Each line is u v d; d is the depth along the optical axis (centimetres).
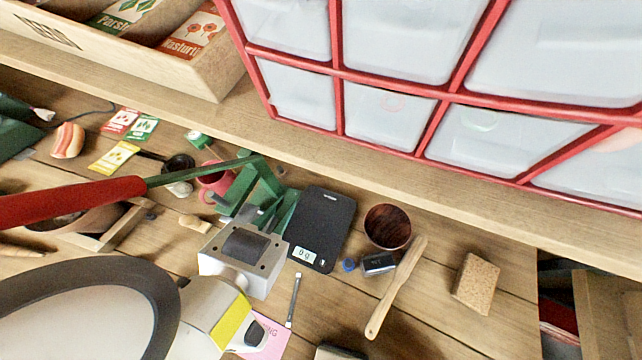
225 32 24.3
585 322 51.7
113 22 28.4
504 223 18.2
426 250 59.3
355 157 21.8
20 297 13.7
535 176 17.7
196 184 72.5
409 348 50.8
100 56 27.7
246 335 28.8
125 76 28.4
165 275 18.7
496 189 19.5
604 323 50.7
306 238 60.6
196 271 60.6
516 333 51.6
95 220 61.0
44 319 13.3
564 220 18.2
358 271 57.9
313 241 60.2
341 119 20.5
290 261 60.0
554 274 62.9
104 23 28.4
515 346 50.7
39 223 60.4
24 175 76.8
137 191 27.2
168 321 17.1
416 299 54.6
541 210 18.6
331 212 63.6
